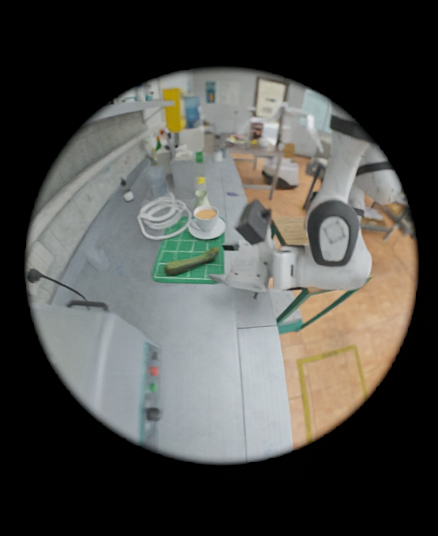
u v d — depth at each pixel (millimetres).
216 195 731
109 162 550
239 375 313
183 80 1703
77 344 132
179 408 264
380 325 1175
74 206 417
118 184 689
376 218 1893
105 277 449
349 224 193
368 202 2783
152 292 428
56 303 336
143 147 871
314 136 1435
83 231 478
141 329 365
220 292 436
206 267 479
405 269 1630
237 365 326
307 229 245
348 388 881
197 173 873
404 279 1518
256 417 256
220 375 312
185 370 316
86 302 214
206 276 461
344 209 195
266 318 394
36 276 238
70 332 139
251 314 400
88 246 499
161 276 456
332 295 1398
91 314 164
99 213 559
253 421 251
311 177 3142
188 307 407
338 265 231
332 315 1275
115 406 131
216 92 2738
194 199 707
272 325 384
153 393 244
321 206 216
